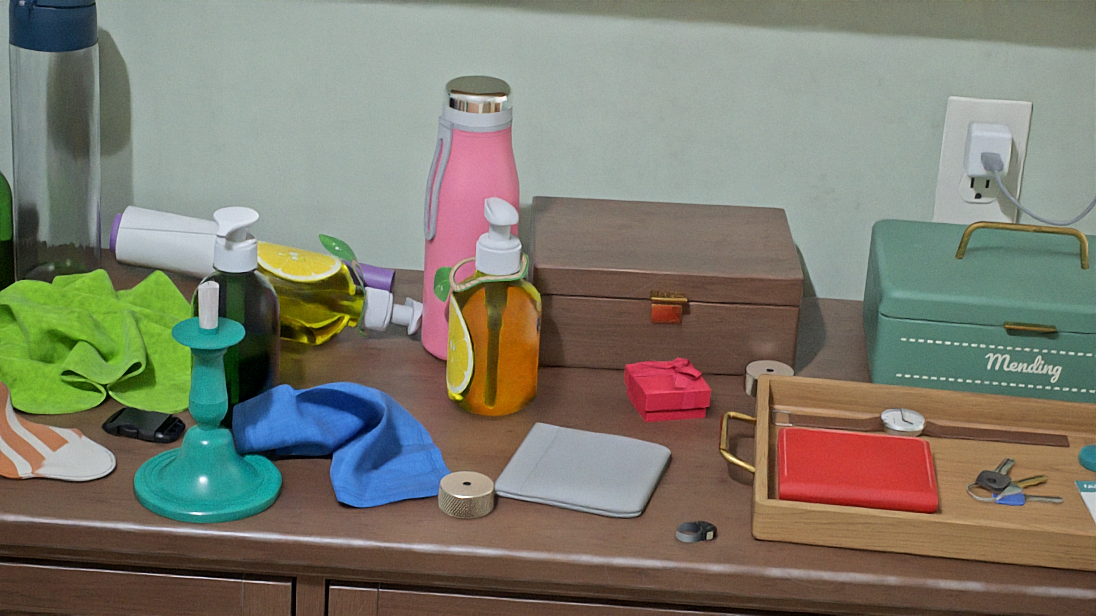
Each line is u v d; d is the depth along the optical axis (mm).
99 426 1770
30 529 1645
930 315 1873
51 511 1652
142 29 2026
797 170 2054
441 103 2042
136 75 2043
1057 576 1651
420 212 2082
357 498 1682
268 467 1710
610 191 2068
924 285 1882
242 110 2052
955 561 1661
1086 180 2048
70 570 1675
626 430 1814
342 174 2071
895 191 2058
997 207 2055
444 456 1759
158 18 2022
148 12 2020
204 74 2040
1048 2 1987
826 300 2061
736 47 2013
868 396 1842
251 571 1672
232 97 2047
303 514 1668
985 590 1636
